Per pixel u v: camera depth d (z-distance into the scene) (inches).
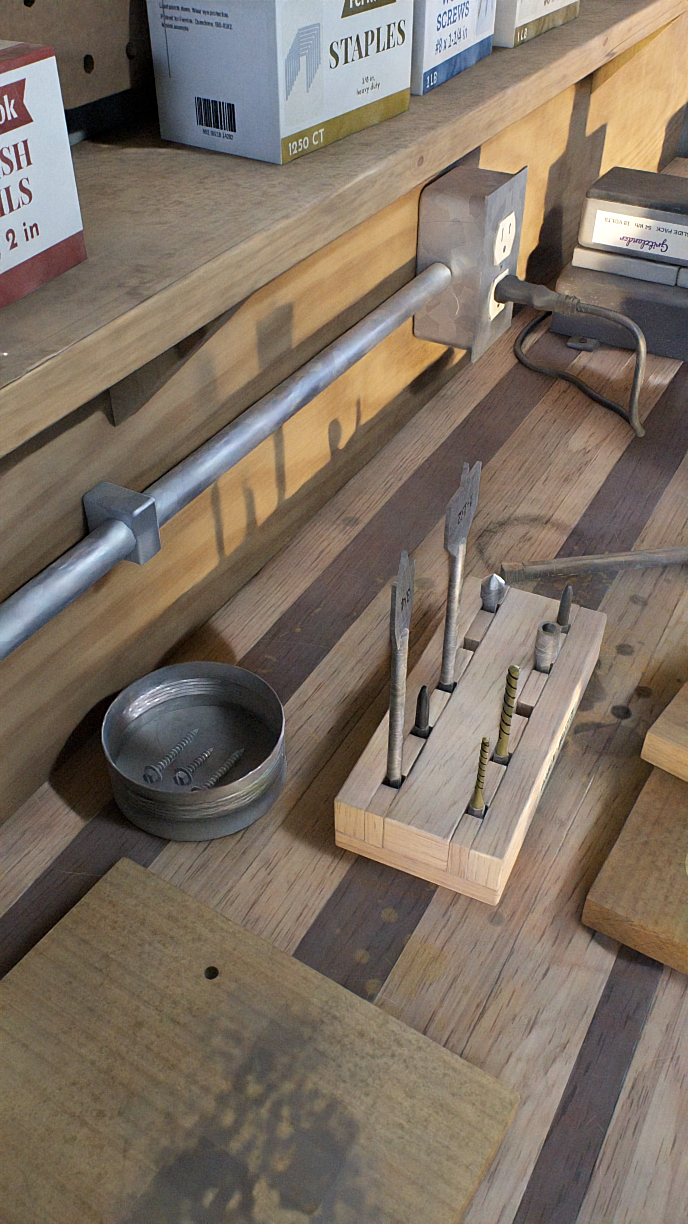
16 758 19.02
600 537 26.31
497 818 17.73
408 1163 13.97
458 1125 14.35
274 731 20.71
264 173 15.25
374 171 15.53
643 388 32.42
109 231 13.42
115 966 16.22
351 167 15.47
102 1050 15.18
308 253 14.57
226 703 21.33
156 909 17.02
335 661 22.73
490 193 25.57
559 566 24.66
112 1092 14.70
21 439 10.65
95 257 12.74
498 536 26.34
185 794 18.12
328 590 24.65
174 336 12.41
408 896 18.09
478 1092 14.71
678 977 16.90
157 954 16.38
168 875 18.42
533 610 22.00
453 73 19.64
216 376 20.85
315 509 26.99
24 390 10.46
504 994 16.67
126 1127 14.33
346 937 17.46
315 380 22.38
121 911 16.99
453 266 27.05
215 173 15.25
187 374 19.94
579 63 22.03
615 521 26.85
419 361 30.05
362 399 27.40
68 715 20.05
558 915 17.80
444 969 17.01
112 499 18.13
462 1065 15.01
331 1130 14.30
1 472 16.30
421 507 27.34
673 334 33.29
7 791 19.09
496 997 16.63
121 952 16.41
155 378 17.26
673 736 18.98
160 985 15.97
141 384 17.50
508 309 29.53
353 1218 13.43
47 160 11.55
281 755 19.50
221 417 21.51
